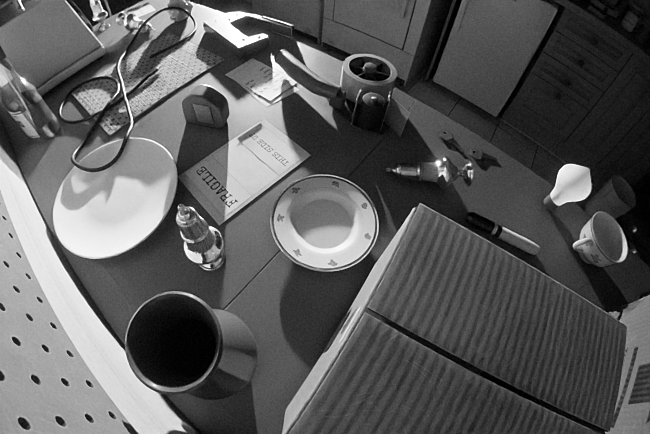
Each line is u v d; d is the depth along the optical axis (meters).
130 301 0.345
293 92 0.550
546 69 1.308
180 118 0.515
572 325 0.179
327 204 0.417
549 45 1.213
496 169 0.461
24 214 0.337
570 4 0.976
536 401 0.156
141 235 0.375
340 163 0.462
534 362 0.167
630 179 1.224
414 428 0.153
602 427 0.129
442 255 0.216
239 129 0.499
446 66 1.747
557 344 0.172
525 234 0.395
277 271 0.372
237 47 0.593
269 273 0.370
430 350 0.179
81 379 0.146
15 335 0.119
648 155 1.065
